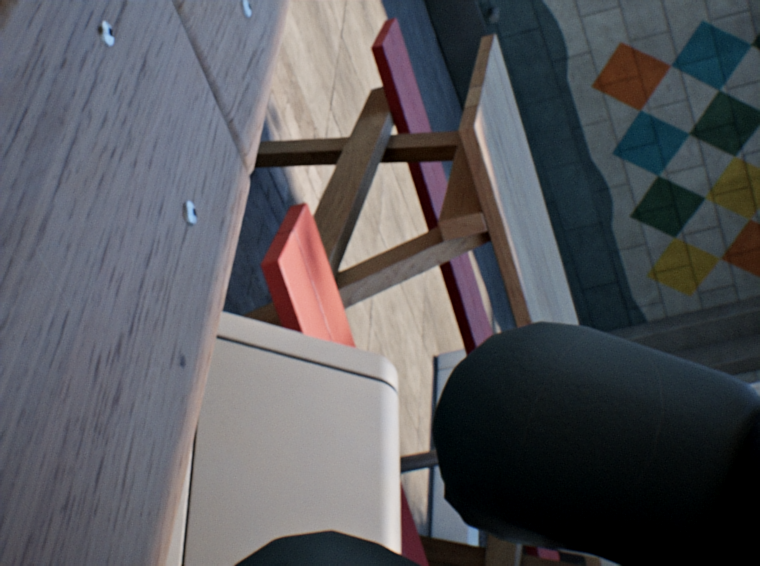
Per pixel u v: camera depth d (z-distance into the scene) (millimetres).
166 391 488
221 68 629
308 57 4981
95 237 465
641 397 85
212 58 620
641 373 86
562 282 3611
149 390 475
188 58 592
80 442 420
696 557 82
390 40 3922
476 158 2921
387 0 6540
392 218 5587
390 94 3858
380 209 5448
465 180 3165
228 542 1229
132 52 535
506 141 3266
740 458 83
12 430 385
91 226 465
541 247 3400
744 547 80
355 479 1319
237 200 606
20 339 402
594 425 84
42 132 448
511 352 88
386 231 5443
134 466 450
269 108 4407
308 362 1403
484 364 89
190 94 583
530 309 3008
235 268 3765
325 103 5045
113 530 426
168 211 530
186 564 1201
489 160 2965
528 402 86
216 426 1309
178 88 572
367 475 1327
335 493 1301
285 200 4326
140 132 523
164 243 519
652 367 87
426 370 5511
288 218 2734
